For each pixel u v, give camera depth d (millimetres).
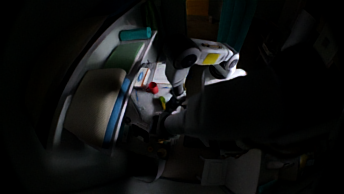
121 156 980
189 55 259
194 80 2118
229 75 473
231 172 959
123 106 526
